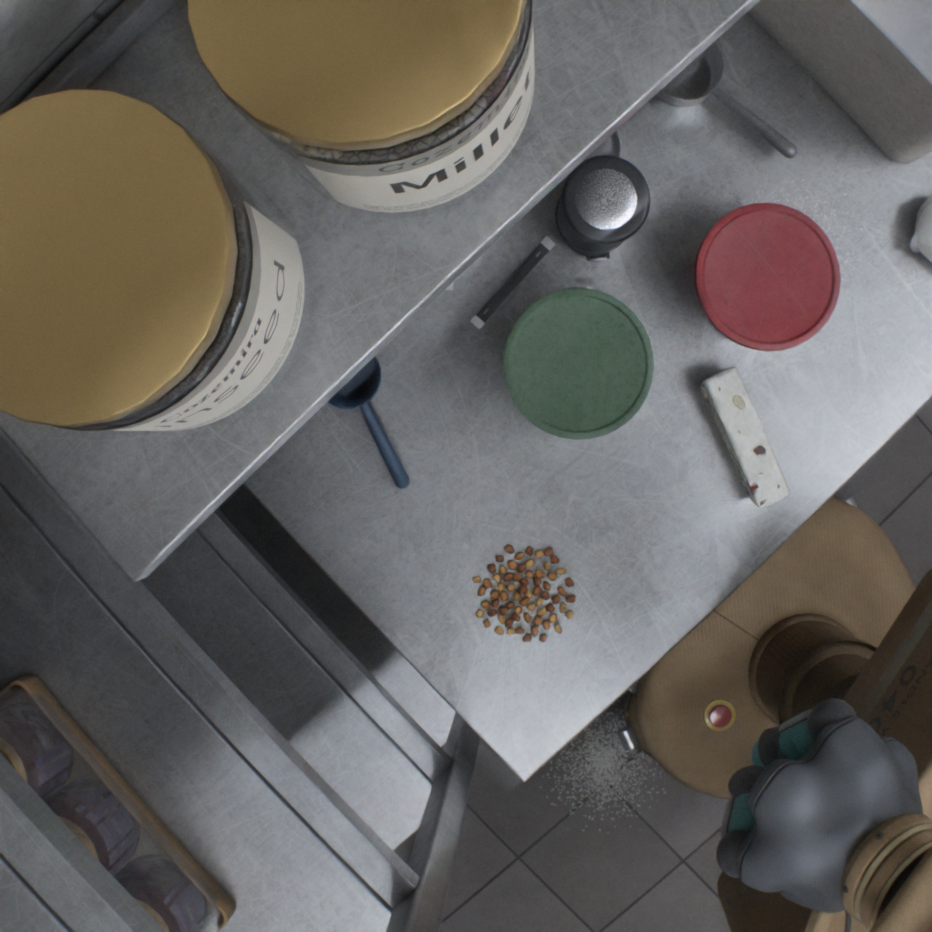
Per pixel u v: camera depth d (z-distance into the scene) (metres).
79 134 0.551
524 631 1.299
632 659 1.300
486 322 1.302
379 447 1.286
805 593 1.920
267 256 0.617
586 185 1.029
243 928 0.920
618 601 1.300
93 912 0.558
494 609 1.302
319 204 0.746
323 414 1.312
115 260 0.551
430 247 0.743
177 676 0.919
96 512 0.757
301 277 0.707
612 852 2.205
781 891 0.639
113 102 0.550
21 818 0.559
